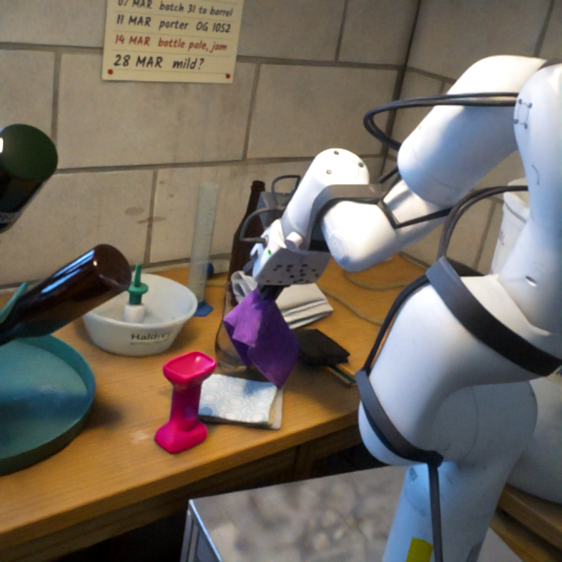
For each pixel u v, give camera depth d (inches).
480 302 24.37
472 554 31.17
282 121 68.98
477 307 24.28
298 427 47.61
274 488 40.47
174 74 59.92
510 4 66.41
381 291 69.58
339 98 72.20
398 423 27.03
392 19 72.32
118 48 56.12
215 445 44.57
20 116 53.79
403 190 37.45
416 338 25.69
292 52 66.48
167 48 58.61
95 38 54.88
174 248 67.20
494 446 28.70
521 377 26.38
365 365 28.79
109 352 52.21
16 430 42.53
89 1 53.52
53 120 55.58
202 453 43.69
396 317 27.28
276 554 36.09
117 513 41.65
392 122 78.42
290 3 64.24
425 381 25.57
